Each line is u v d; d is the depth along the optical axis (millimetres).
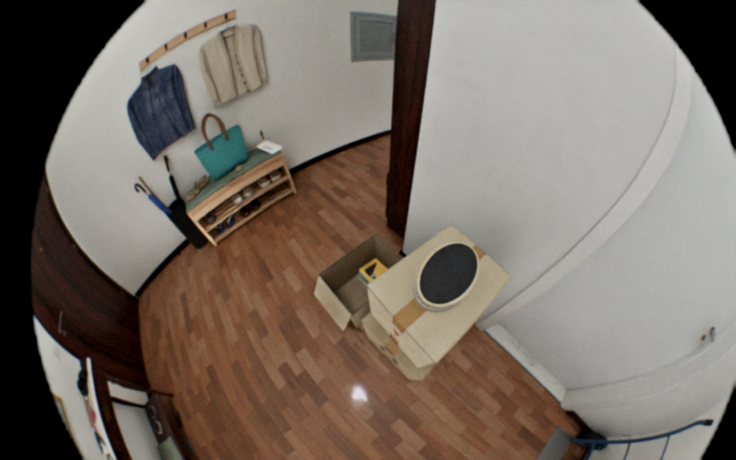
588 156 288
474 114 454
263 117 1216
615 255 405
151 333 869
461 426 834
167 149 722
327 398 892
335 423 826
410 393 930
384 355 1030
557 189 409
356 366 991
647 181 172
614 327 488
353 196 1662
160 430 402
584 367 701
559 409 824
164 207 883
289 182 1588
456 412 877
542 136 355
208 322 1020
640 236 298
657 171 133
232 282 1190
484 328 1068
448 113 510
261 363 945
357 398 905
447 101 481
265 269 1260
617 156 221
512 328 1055
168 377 747
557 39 138
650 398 236
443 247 567
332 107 1603
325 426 813
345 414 856
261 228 1451
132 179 555
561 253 499
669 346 218
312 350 1017
